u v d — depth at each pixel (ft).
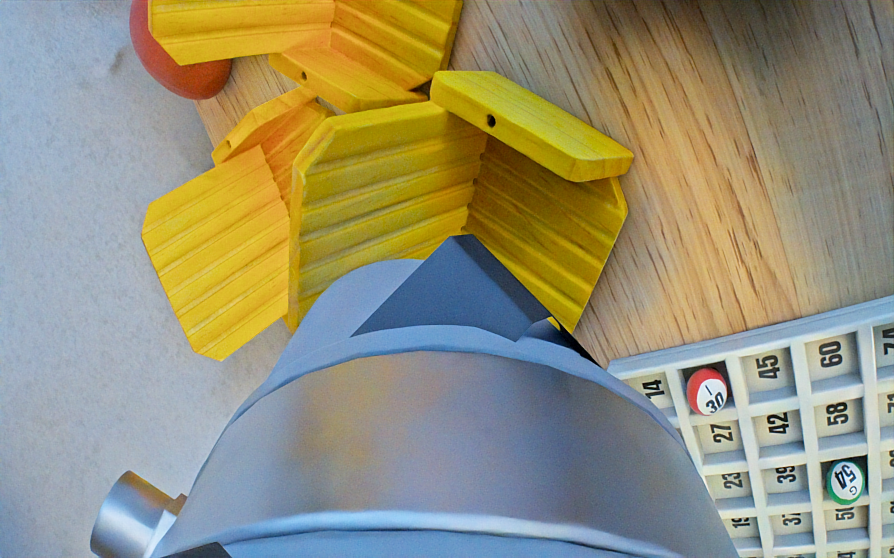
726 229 0.559
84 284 0.794
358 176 0.513
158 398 0.865
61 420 0.706
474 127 0.620
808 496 0.600
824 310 0.526
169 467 0.846
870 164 0.439
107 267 0.838
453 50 0.649
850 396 0.508
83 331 0.775
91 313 0.794
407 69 0.669
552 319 0.718
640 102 0.554
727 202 0.546
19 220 0.710
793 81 0.454
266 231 0.904
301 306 0.552
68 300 0.763
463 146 0.622
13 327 0.670
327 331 0.234
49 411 0.692
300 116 0.811
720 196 0.548
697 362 0.607
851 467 0.531
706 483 0.673
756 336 0.570
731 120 0.507
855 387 0.501
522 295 0.174
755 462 0.615
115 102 0.908
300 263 0.516
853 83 0.419
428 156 0.582
